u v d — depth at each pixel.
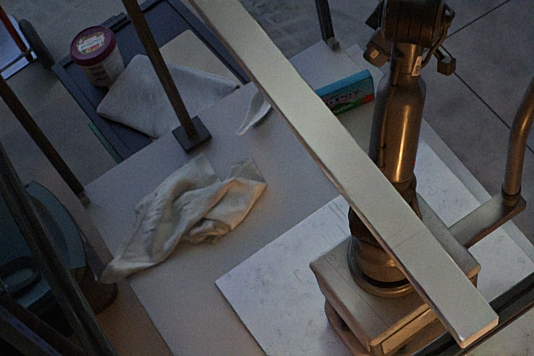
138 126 1.858
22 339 1.148
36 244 0.713
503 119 2.471
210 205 1.523
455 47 2.560
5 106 2.548
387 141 1.037
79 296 0.695
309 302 1.475
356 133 1.596
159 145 1.600
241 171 1.561
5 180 0.740
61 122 2.513
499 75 2.523
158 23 1.979
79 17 2.657
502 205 1.333
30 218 0.720
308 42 2.579
